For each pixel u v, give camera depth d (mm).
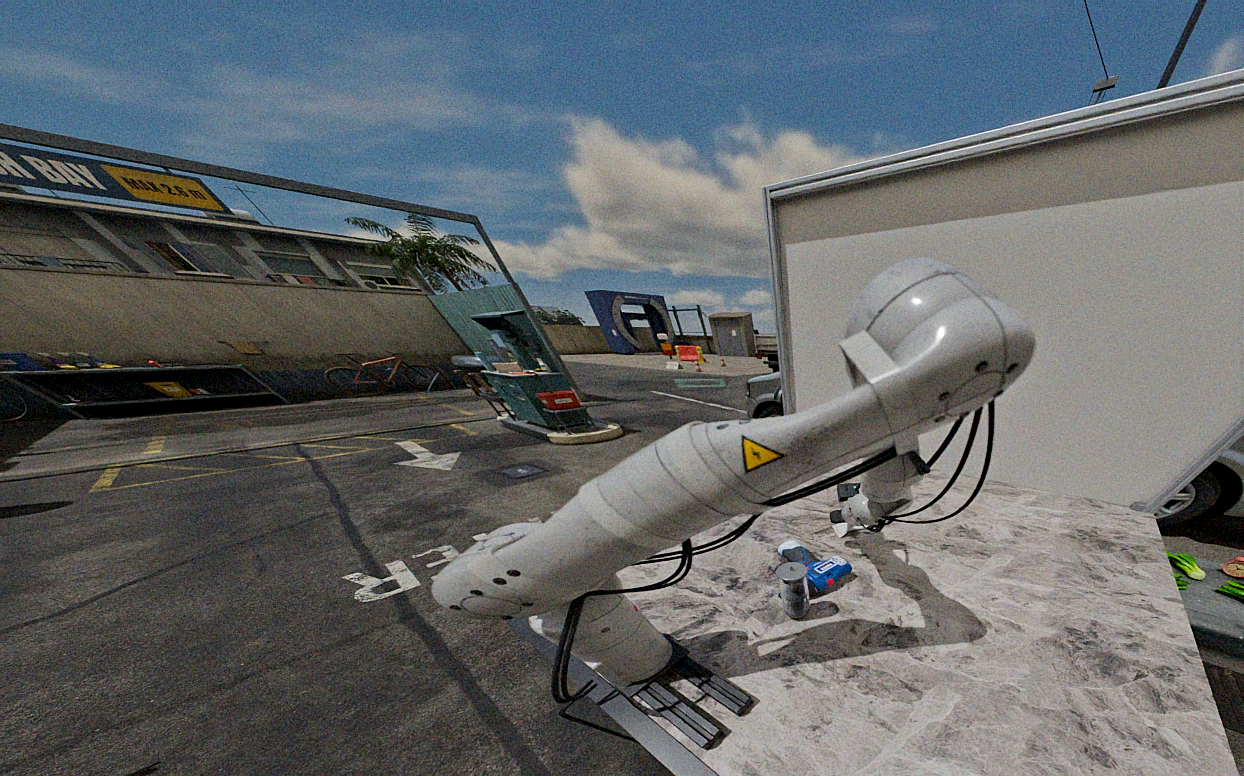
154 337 5028
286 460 3319
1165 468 906
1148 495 971
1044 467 1067
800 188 874
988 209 747
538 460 3393
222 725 1094
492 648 1371
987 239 780
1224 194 590
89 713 1124
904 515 415
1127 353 791
